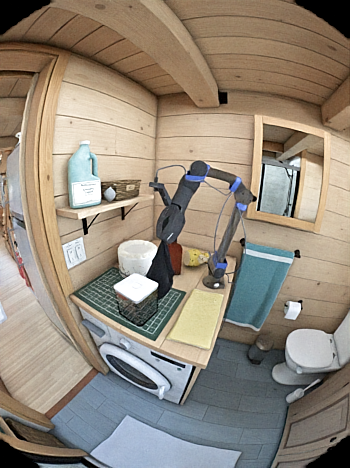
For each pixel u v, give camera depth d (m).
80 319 0.727
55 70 0.271
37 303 1.512
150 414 0.677
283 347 1.123
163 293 0.617
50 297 0.676
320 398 0.315
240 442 0.382
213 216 1.068
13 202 0.730
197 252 0.920
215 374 1.017
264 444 0.292
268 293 0.961
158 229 0.572
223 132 0.857
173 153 1.036
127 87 0.650
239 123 0.794
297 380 0.724
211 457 0.295
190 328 0.538
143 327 0.539
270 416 0.531
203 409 0.721
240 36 0.232
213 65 0.487
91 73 0.425
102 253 0.837
